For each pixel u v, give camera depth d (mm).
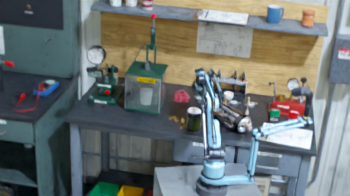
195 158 3128
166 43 3582
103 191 3745
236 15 3344
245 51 3506
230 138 3050
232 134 3094
